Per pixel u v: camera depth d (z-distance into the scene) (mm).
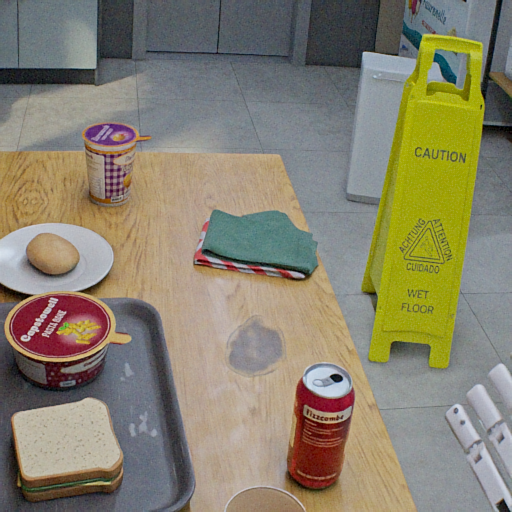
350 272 3217
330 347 1144
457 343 2892
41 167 1512
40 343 997
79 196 1433
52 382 998
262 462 950
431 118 2509
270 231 1356
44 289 1173
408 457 2399
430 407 2595
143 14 4895
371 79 3456
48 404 989
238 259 1277
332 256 3304
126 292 1207
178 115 4342
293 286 1261
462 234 2623
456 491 2297
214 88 4716
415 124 2517
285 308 1211
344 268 3238
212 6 5075
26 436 893
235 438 979
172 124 4237
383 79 3450
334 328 1181
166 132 4148
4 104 4285
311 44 5154
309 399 869
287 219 1417
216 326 1160
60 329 1024
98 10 4396
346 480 938
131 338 1113
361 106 3516
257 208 1455
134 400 1012
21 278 1199
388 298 2689
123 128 1412
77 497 873
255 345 1131
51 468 858
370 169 3638
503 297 3170
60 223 1351
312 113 4538
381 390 2645
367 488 929
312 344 1146
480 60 2457
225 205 1453
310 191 3754
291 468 919
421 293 2680
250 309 1201
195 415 1006
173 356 1096
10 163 1515
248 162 1605
